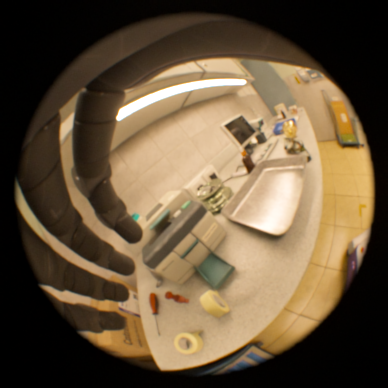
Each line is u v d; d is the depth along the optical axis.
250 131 0.503
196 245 0.239
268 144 0.508
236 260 0.206
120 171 0.491
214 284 0.174
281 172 0.311
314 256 0.436
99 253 0.058
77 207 0.374
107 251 0.069
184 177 0.651
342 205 0.377
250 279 0.150
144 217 0.346
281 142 0.464
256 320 0.074
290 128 0.369
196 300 0.170
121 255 0.081
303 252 0.112
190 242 0.232
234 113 0.837
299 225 0.155
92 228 0.419
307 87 0.527
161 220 0.273
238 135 0.473
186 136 0.644
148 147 0.549
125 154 0.496
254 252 0.192
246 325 0.074
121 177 0.495
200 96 0.578
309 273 0.374
